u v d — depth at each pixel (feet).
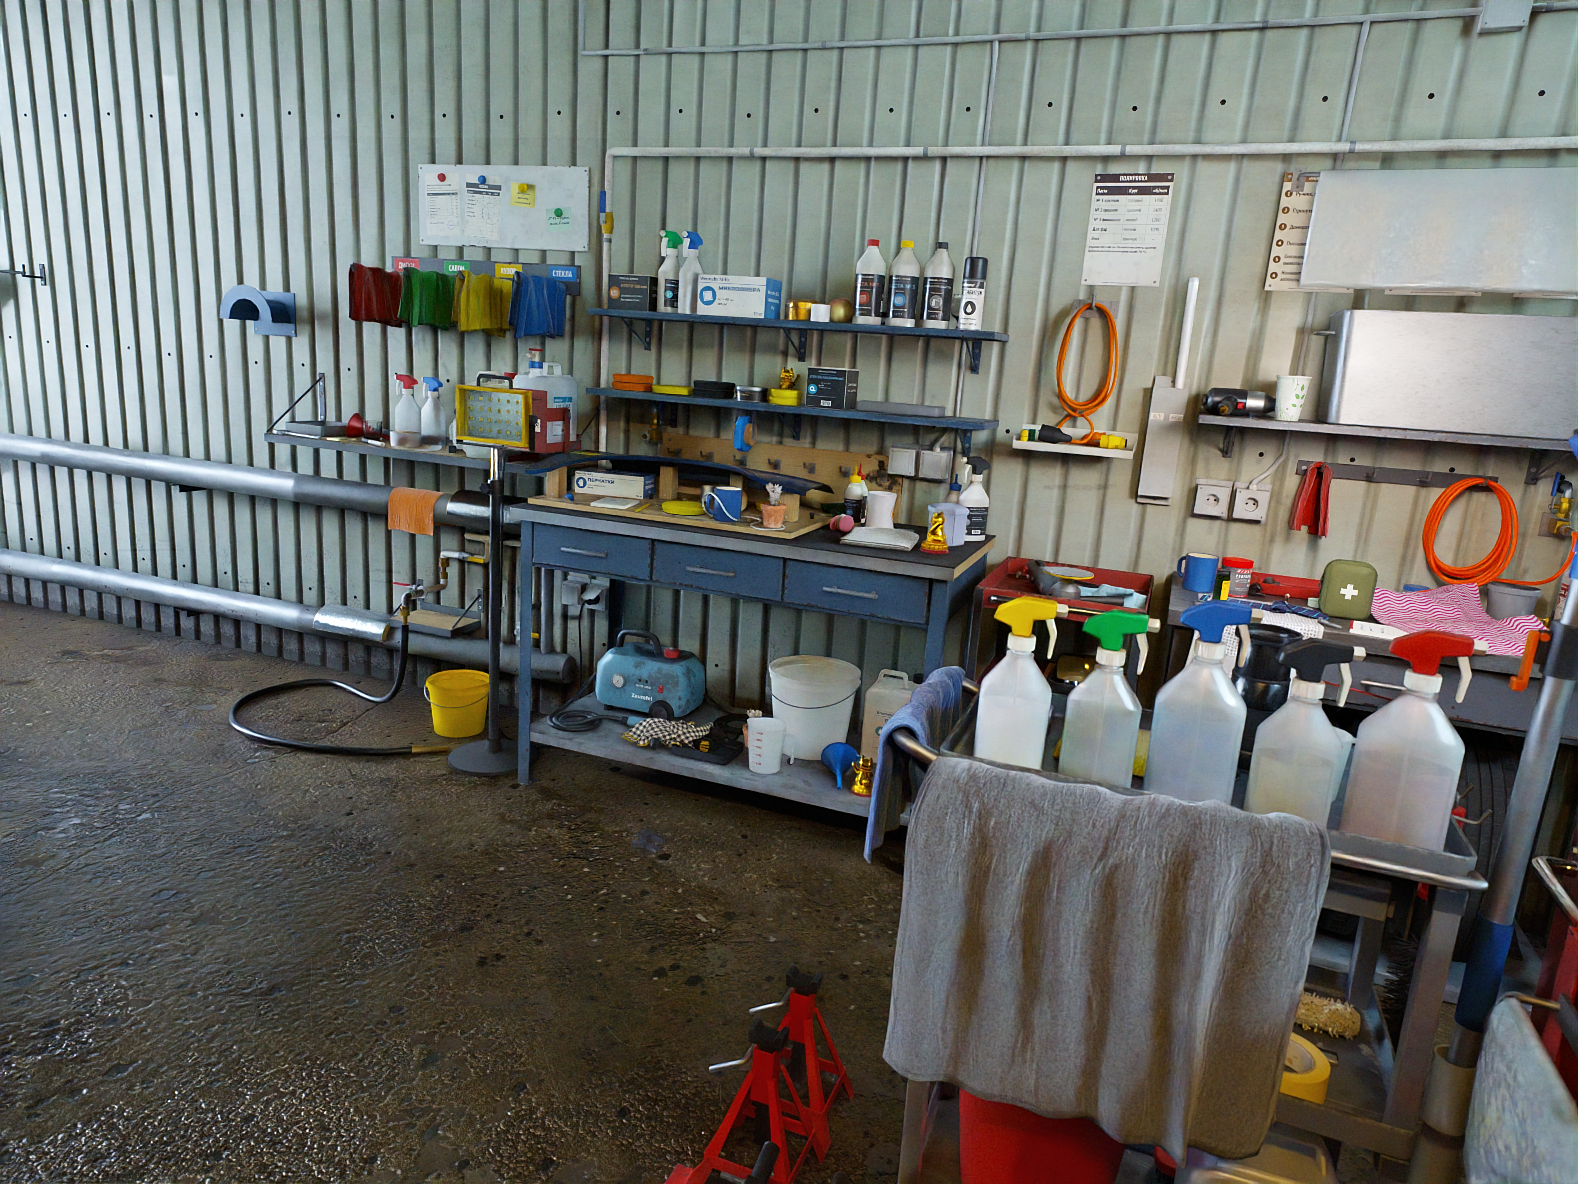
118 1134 5.972
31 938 7.738
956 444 10.413
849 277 10.492
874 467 10.692
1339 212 8.614
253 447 13.796
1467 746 8.117
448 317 11.940
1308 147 8.733
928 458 10.346
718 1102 6.476
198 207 13.374
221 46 12.779
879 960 8.103
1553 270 8.192
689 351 11.319
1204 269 9.322
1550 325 7.657
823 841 10.013
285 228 12.990
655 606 12.016
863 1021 7.355
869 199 10.291
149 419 14.370
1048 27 9.430
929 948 4.390
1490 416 7.908
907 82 9.966
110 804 9.825
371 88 12.125
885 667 11.113
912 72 9.958
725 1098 6.516
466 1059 6.712
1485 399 7.896
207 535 14.384
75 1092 6.270
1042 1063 4.331
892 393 10.547
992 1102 4.948
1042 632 10.474
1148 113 9.267
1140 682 10.176
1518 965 8.549
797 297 10.726
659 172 11.033
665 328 11.330
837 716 10.355
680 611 11.925
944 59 9.793
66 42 13.654
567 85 11.230
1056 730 5.238
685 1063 6.802
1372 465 9.150
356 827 9.662
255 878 8.697
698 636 11.881
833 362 10.712
